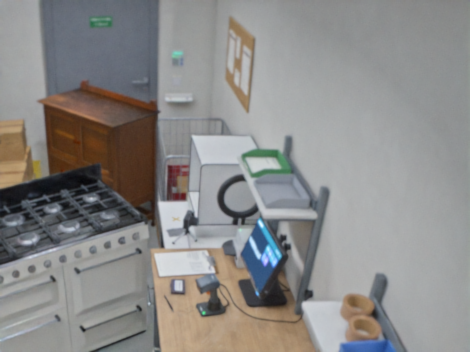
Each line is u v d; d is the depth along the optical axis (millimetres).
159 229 4350
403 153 1536
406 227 1561
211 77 4634
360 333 1604
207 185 3096
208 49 4461
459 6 1128
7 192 3245
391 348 1537
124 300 3475
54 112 4331
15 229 3103
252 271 2601
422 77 1366
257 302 2640
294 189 2398
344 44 1861
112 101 4294
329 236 2205
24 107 4718
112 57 4697
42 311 3176
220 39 4162
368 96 1726
